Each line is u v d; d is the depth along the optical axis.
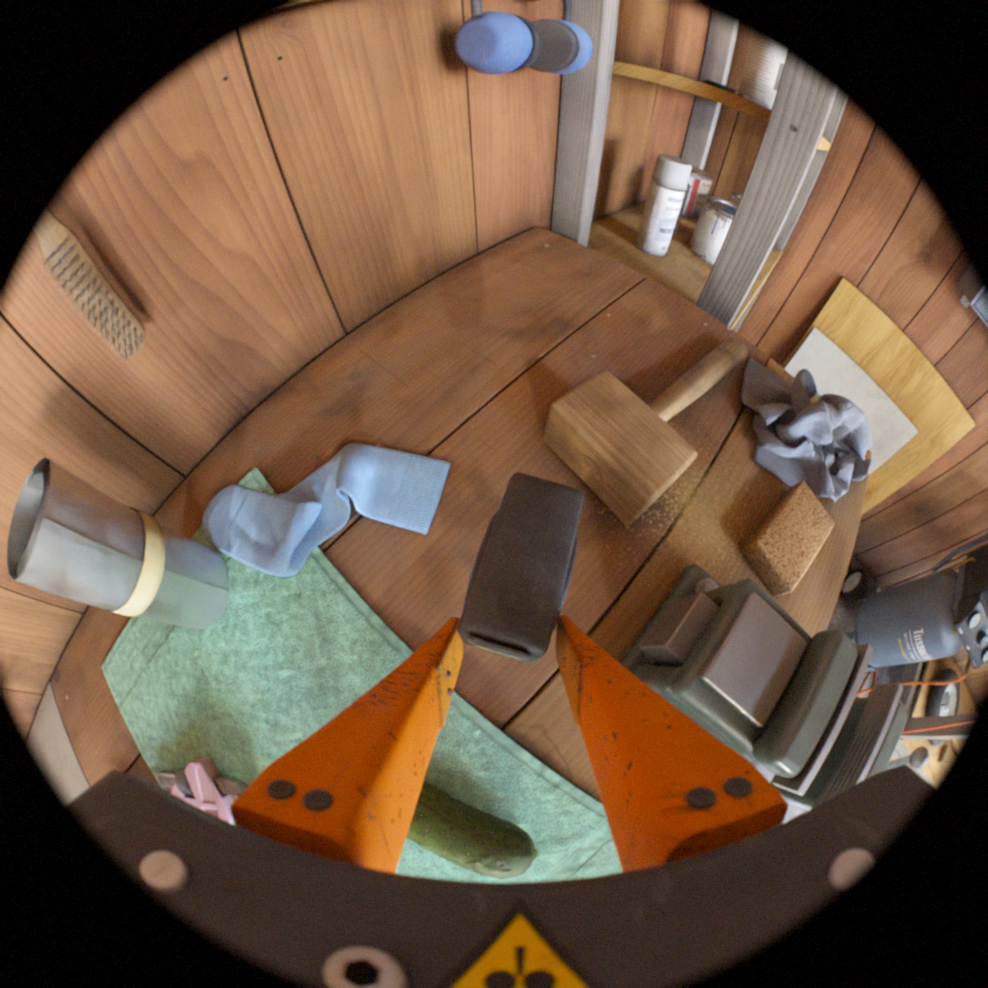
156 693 0.241
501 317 0.422
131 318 0.170
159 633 0.267
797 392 0.327
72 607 0.253
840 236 0.506
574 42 0.173
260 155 0.187
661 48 0.293
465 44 0.167
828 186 0.430
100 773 0.183
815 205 0.501
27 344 0.110
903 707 0.112
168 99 0.081
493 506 0.324
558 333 0.409
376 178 0.291
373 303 0.423
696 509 0.317
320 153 0.226
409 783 0.059
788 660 0.154
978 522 0.479
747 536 0.304
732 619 0.175
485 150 0.347
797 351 0.819
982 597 0.351
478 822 0.190
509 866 0.163
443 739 0.243
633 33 0.247
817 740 0.118
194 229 0.193
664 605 0.271
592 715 0.078
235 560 0.301
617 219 0.637
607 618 0.282
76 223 0.095
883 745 0.104
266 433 0.364
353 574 0.301
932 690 0.633
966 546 0.499
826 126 0.287
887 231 0.378
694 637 0.192
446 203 0.381
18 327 0.094
